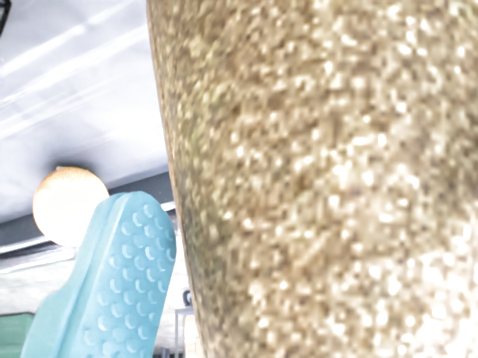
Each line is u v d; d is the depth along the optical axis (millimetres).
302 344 87
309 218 89
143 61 262
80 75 269
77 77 270
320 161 89
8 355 4633
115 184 386
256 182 95
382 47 88
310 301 87
